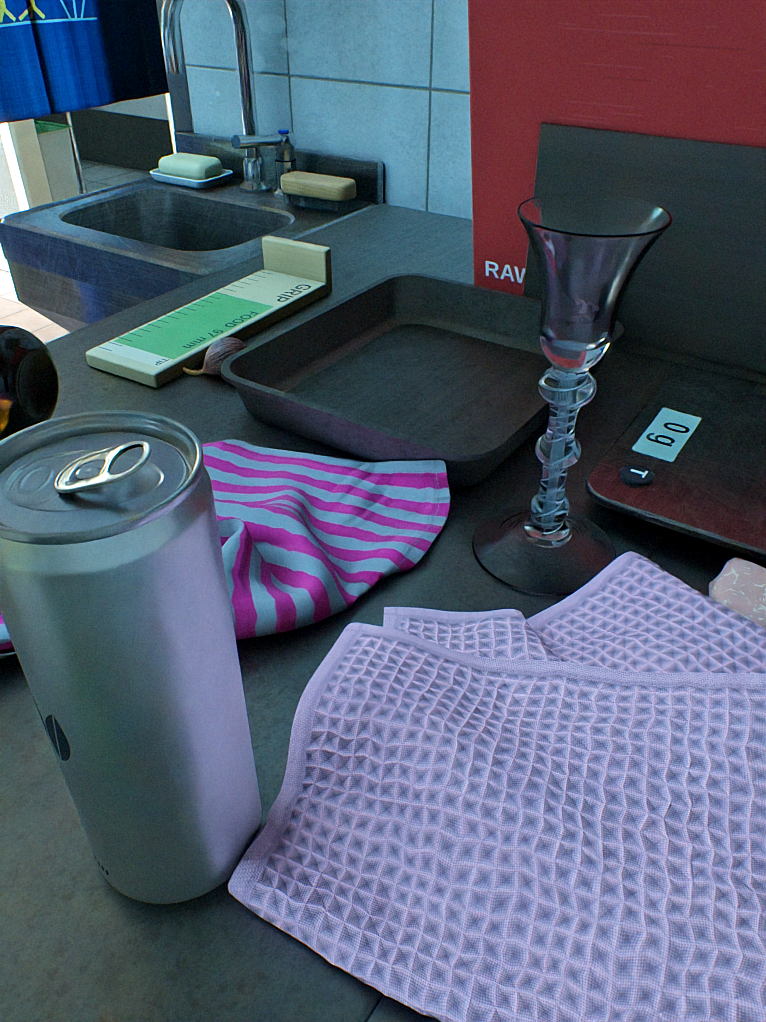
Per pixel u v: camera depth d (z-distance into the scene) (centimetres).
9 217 92.1
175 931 25.5
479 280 68.7
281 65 96.7
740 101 49.2
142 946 25.1
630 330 60.5
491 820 25.8
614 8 49.7
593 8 50.4
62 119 491.0
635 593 36.6
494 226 64.4
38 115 200.3
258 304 65.6
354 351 60.8
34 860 27.5
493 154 60.5
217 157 107.2
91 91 209.7
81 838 28.1
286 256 70.6
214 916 25.9
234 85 101.9
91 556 17.4
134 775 21.7
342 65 92.3
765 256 52.8
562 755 27.9
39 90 198.9
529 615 37.3
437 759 27.4
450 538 42.1
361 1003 23.8
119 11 209.5
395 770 27.9
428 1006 23.0
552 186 58.4
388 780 28.0
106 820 23.1
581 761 27.6
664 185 54.1
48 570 17.4
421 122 90.3
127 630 18.7
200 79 104.4
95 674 19.3
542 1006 22.5
